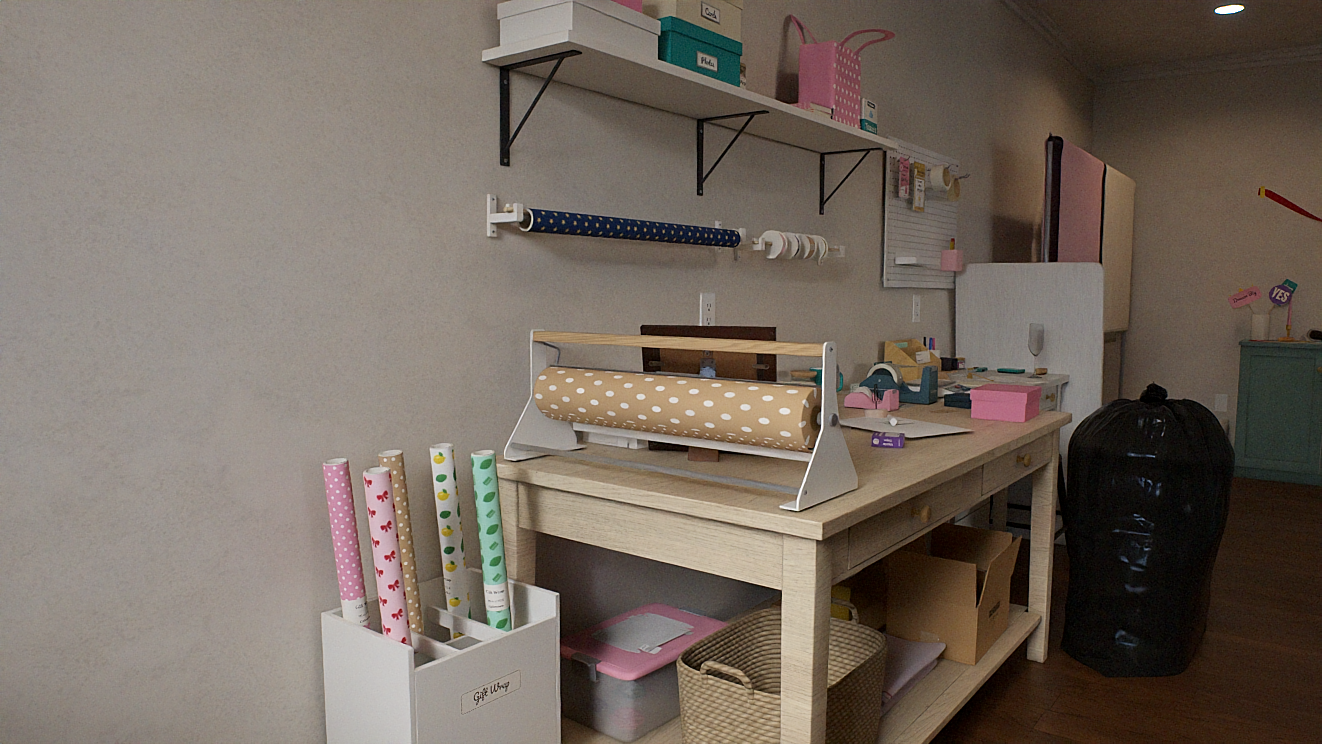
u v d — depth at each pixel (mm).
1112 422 2614
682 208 2313
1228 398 5558
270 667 1473
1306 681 2406
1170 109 5646
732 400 1493
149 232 1281
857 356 3200
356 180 1550
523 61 1747
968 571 2173
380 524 1386
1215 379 5597
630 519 1589
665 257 2268
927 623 2258
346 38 1515
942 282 3771
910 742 1814
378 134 1580
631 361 2185
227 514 1401
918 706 1976
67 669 1223
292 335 1473
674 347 1583
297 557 1503
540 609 1656
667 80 1908
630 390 1631
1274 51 5214
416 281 1666
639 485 1554
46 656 1201
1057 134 5222
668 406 1572
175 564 1339
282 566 1482
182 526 1345
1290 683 2396
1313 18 4599
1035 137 4854
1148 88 5716
